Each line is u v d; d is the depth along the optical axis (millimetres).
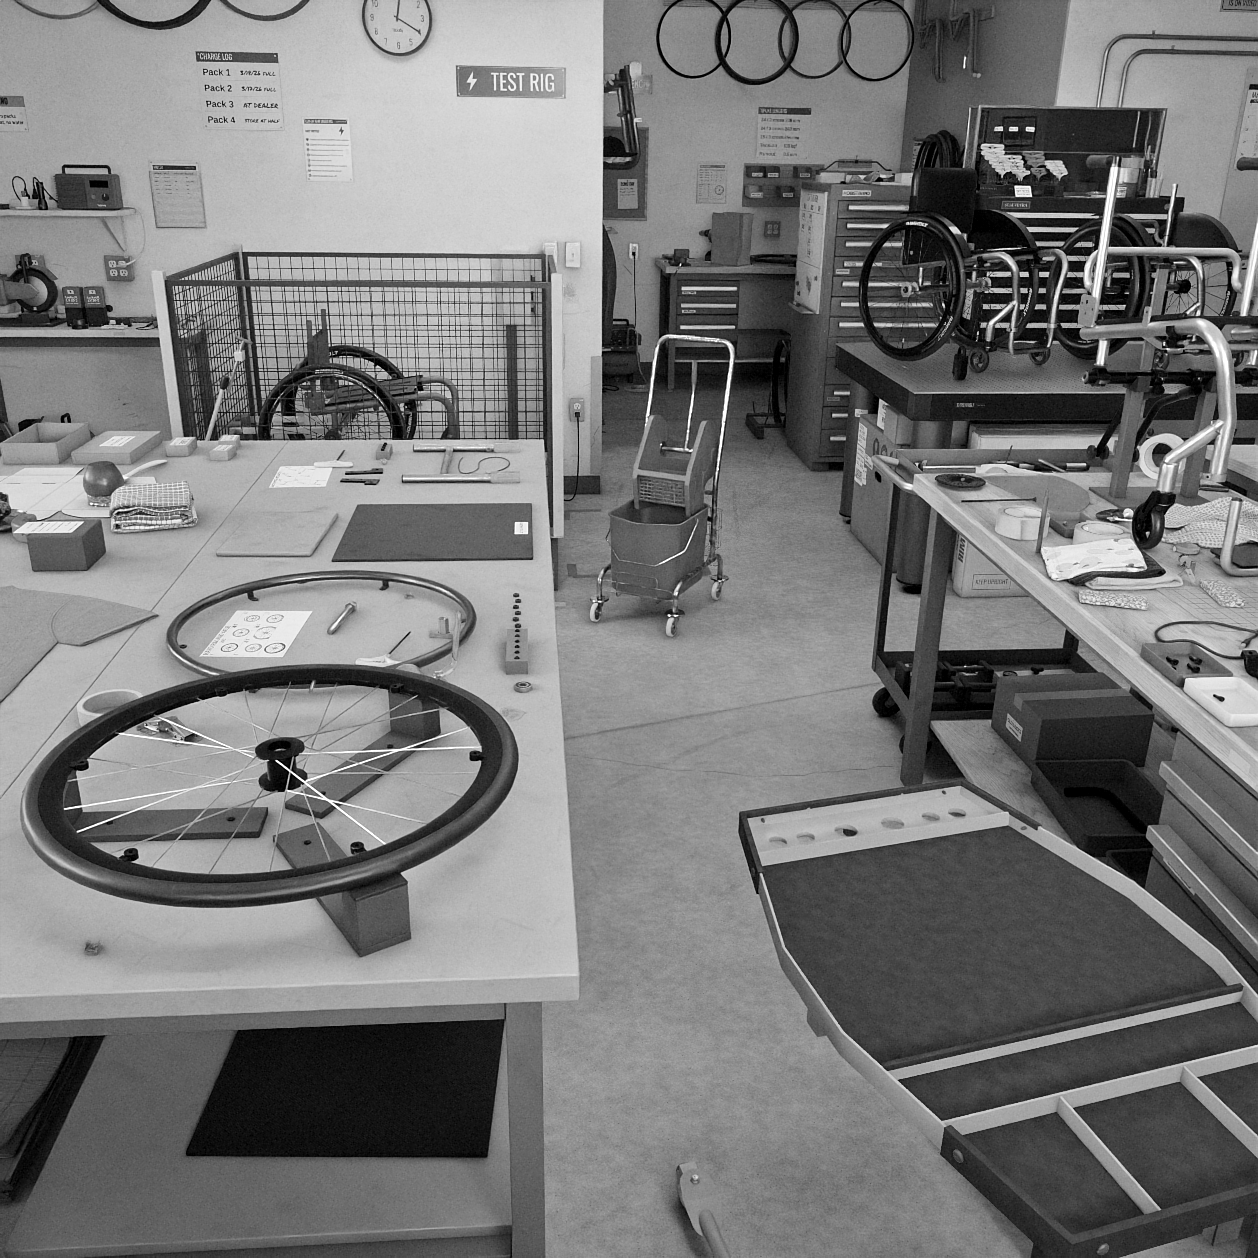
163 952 1281
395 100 5449
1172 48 6385
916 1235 1980
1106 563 2292
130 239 5581
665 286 9212
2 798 1575
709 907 2832
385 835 1504
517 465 3271
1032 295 5080
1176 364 5164
